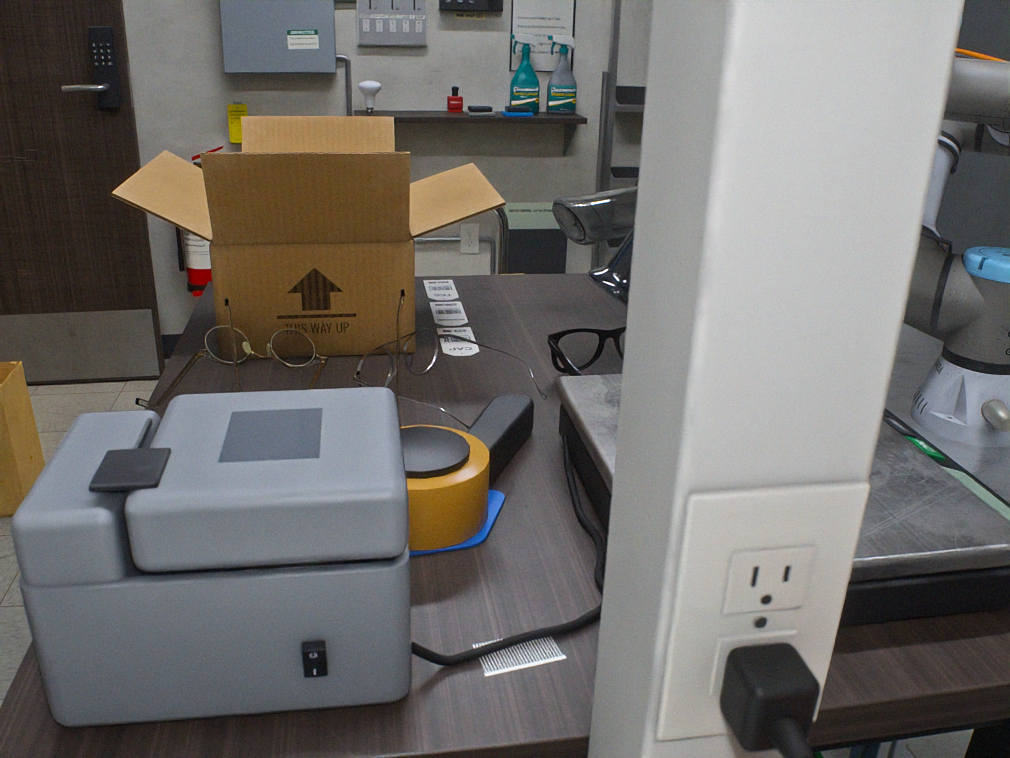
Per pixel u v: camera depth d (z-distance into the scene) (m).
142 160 3.031
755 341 0.288
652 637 0.339
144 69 2.918
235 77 2.976
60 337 3.001
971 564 0.524
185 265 3.198
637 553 0.354
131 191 0.877
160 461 0.427
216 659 0.438
